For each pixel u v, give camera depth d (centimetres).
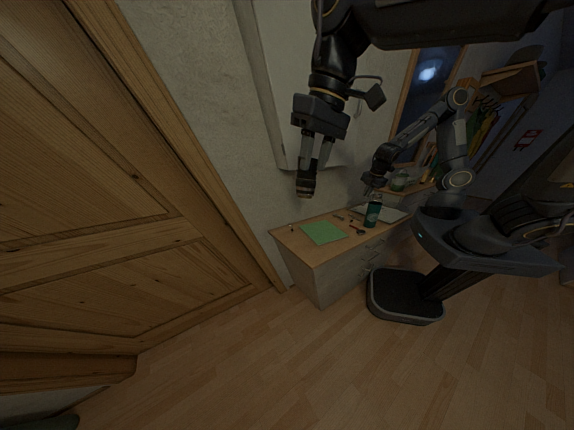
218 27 33.0
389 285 108.0
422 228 56.3
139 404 72.0
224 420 68.0
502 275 144.7
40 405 61.8
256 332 99.8
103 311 63.1
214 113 40.5
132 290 64.9
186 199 56.3
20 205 37.3
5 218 37.1
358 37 18.9
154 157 45.3
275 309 113.7
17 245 41.0
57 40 28.9
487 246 37.4
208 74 36.0
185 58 32.9
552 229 27.4
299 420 68.2
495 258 40.6
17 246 41.1
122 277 59.7
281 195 68.7
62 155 36.5
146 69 30.4
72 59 30.7
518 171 288.8
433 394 75.5
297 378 80.4
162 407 71.3
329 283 79.3
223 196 53.4
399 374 82.0
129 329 75.3
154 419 68.2
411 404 72.6
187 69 33.9
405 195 97.3
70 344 63.1
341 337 97.5
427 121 49.4
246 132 47.1
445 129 53.9
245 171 53.7
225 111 41.5
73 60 30.8
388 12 15.0
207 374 81.5
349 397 74.4
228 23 33.4
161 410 70.5
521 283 136.5
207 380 79.5
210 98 38.5
